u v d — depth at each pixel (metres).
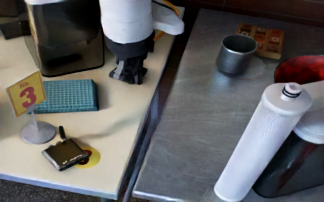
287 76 0.820
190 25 1.129
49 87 0.787
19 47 0.890
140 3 0.586
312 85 0.564
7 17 0.959
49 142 0.726
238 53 0.819
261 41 0.935
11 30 0.904
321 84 0.567
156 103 1.276
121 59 0.703
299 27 1.011
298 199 0.682
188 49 0.924
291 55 0.935
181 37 1.172
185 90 0.836
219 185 0.663
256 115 0.494
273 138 0.500
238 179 0.605
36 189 1.416
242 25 0.963
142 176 0.692
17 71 0.840
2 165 0.687
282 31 0.967
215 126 0.777
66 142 0.709
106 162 0.706
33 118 0.694
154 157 0.720
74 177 0.681
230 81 0.863
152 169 0.703
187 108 0.803
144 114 0.786
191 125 0.775
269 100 0.456
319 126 0.512
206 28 0.981
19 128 0.742
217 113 0.800
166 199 0.670
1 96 0.791
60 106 0.760
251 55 0.839
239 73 0.882
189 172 0.704
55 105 0.758
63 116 0.768
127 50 0.676
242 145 0.547
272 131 0.486
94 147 0.725
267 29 0.971
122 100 0.806
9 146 0.714
